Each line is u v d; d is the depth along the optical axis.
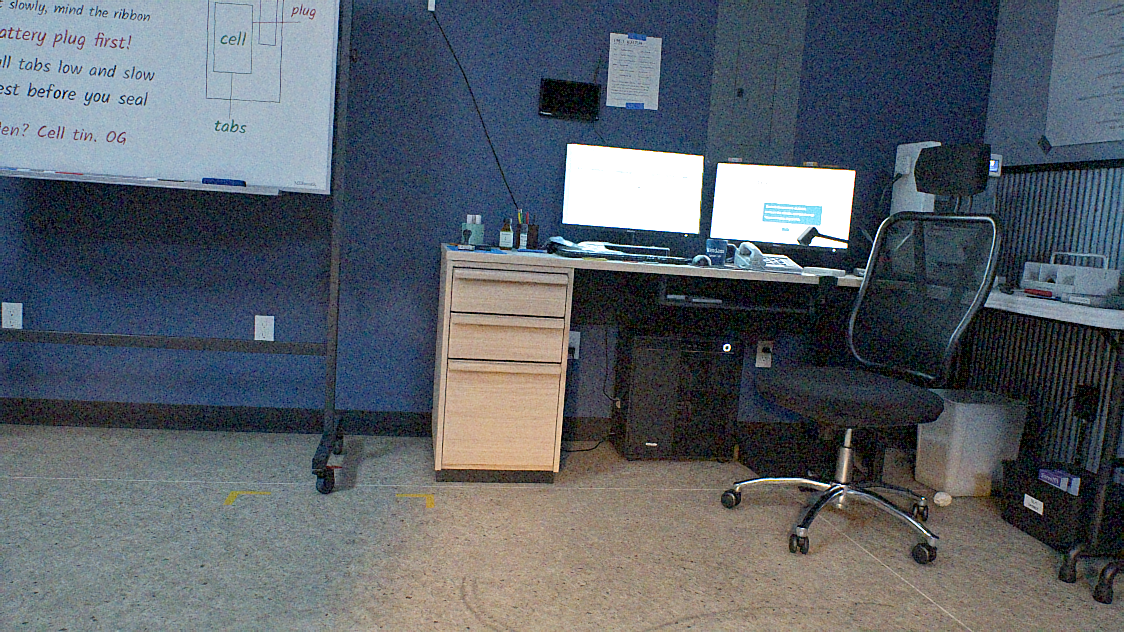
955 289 2.493
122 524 2.153
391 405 3.209
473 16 3.078
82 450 2.725
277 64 2.530
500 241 2.923
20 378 2.939
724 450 3.179
